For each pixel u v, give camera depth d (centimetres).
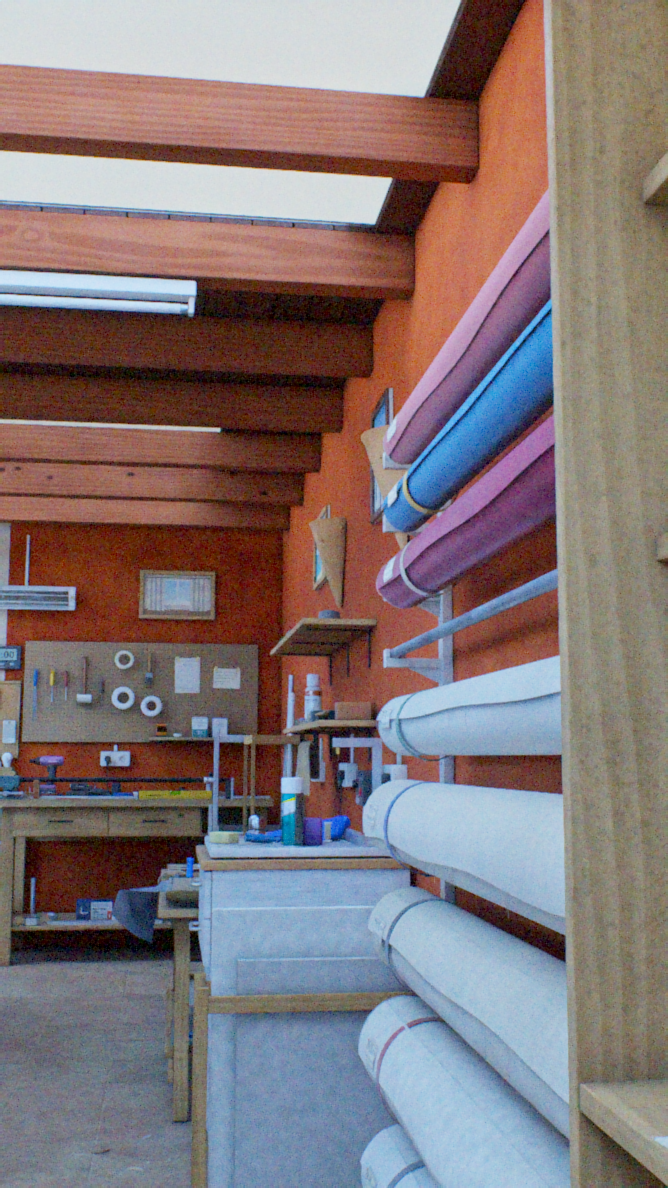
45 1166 318.1
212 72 264.1
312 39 251.8
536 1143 160.3
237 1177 279.0
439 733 207.8
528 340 162.6
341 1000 285.2
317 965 288.1
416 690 324.5
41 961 637.7
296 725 497.0
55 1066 421.5
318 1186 281.3
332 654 496.4
